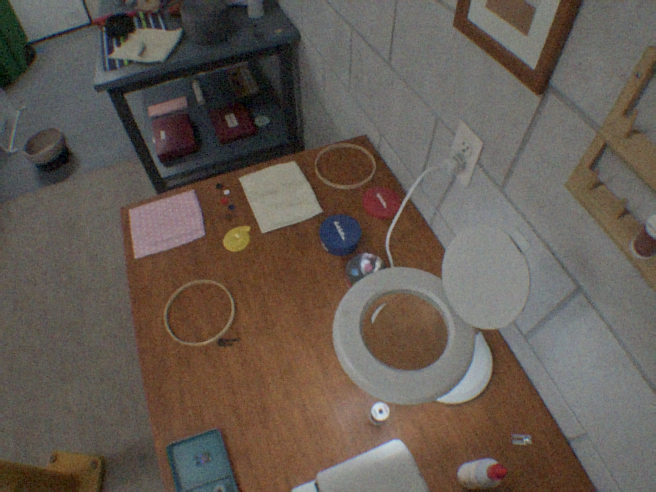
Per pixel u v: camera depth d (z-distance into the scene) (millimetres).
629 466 500
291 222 916
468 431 654
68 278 1681
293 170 1012
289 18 1438
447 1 597
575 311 550
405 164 943
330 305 802
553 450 625
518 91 527
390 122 945
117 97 1296
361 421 669
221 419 669
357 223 879
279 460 630
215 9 1287
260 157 1807
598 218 411
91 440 1278
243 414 675
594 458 576
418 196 933
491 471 495
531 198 574
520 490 590
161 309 794
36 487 948
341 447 643
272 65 1980
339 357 426
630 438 490
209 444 640
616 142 362
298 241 894
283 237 901
